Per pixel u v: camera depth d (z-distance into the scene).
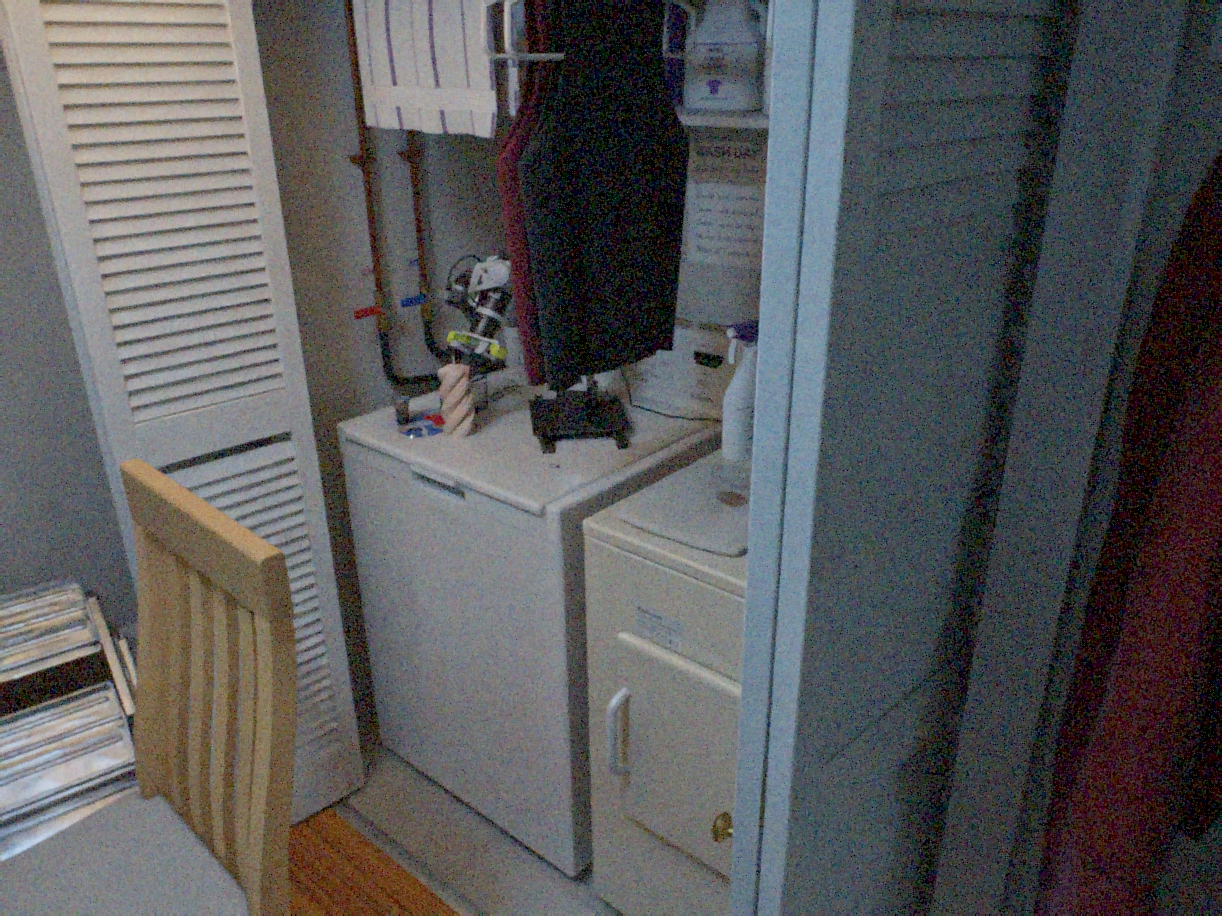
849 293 0.674
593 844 1.930
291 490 1.964
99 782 2.131
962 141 0.756
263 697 1.301
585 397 1.989
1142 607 0.794
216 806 1.483
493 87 1.573
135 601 2.635
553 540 1.709
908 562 0.887
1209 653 0.783
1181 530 0.763
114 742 2.202
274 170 1.744
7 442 2.285
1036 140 0.837
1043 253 0.826
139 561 1.551
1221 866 0.908
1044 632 0.925
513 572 1.823
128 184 1.595
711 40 1.944
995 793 1.028
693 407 2.128
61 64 1.485
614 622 1.670
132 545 1.778
